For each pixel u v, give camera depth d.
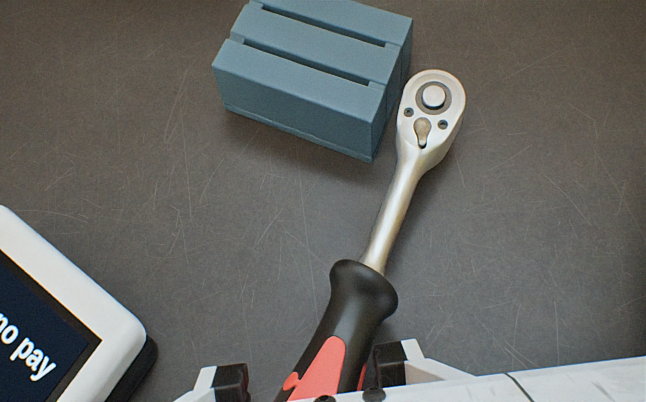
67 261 0.207
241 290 0.222
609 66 0.252
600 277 0.212
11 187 0.253
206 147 0.253
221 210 0.238
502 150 0.239
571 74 0.252
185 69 0.274
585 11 0.267
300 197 0.238
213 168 0.248
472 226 0.225
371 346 0.193
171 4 0.294
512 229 0.223
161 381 0.209
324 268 0.223
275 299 0.219
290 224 0.233
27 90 0.276
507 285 0.213
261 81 0.235
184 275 0.227
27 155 0.259
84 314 0.194
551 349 0.202
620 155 0.233
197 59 0.276
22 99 0.274
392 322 0.211
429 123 0.221
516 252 0.219
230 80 0.243
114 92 0.271
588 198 0.226
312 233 0.230
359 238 0.227
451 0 0.278
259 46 0.246
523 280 0.214
